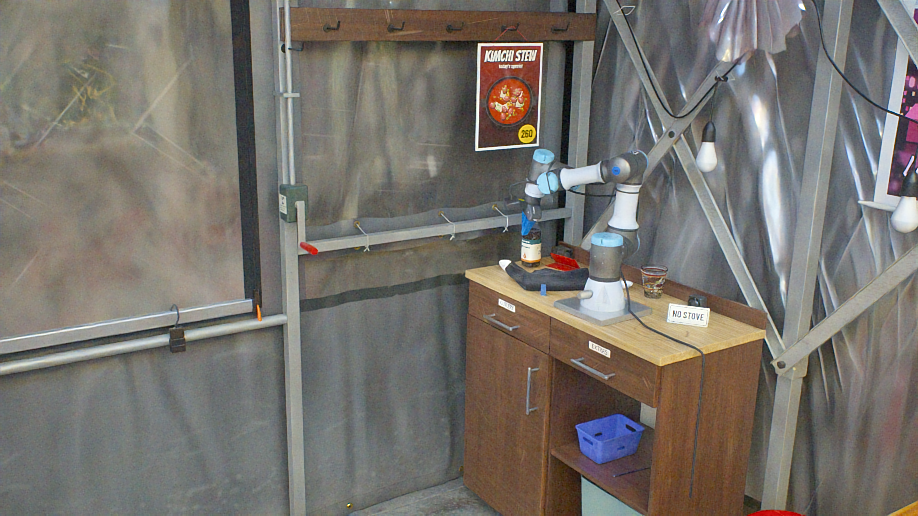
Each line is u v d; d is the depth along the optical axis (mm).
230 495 2777
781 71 2792
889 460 2641
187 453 2661
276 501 2876
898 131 2180
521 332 2743
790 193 2824
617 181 2469
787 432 2528
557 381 2677
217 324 2617
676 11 4996
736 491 2573
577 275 2806
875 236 2599
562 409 2717
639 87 5306
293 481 2804
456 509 3130
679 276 5245
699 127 4968
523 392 2777
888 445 2637
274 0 2418
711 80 2553
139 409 2551
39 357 2305
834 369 2774
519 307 2734
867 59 2547
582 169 2528
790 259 2857
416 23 2633
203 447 2693
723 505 2554
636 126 5369
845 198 2664
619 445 2651
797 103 2759
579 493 2851
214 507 2753
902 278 2147
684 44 4979
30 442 2408
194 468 2684
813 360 2835
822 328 2354
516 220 3050
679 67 5032
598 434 2832
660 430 2318
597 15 5001
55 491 2478
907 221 2047
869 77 2549
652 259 5414
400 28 2541
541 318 2647
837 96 2284
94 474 2516
